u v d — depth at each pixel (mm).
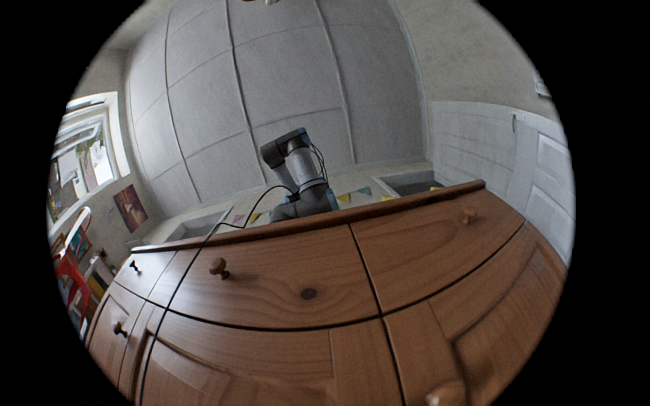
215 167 1714
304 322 137
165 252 304
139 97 907
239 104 1368
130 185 1349
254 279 201
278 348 112
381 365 78
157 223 1981
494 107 345
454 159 1010
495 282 79
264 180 1829
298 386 77
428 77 1026
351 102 1421
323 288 172
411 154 1713
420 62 986
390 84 1276
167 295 174
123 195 1193
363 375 74
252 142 1592
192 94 1190
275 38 974
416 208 260
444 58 624
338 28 911
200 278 212
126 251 1137
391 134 1595
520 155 263
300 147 453
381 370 74
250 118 1466
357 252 210
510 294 52
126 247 1155
